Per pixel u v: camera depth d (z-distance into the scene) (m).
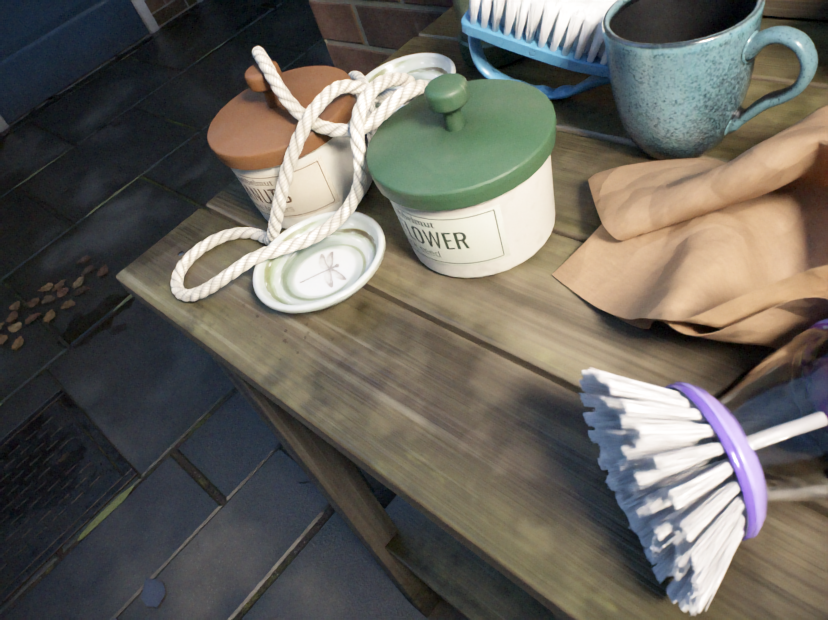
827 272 0.256
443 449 0.341
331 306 0.441
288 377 0.408
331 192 0.487
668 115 0.397
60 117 3.128
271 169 0.463
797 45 0.350
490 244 0.392
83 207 2.433
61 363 1.833
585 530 0.292
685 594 0.246
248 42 3.092
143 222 2.229
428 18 0.898
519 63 0.589
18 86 3.228
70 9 3.277
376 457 0.350
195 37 3.341
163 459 1.491
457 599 0.825
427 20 0.902
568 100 0.527
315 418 0.380
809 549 0.262
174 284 0.494
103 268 2.095
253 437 1.451
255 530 1.291
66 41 3.310
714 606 0.258
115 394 1.680
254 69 0.463
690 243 0.345
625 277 0.370
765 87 0.466
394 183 0.376
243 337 0.446
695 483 0.219
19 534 1.459
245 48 3.044
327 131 0.435
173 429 1.538
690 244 0.344
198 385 1.613
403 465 0.342
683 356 0.338
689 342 0.342
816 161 0.324
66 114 3.132
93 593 1.301
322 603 1.152
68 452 1.588
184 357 1.699
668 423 0.246
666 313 0.302
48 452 1.609
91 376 1.756
